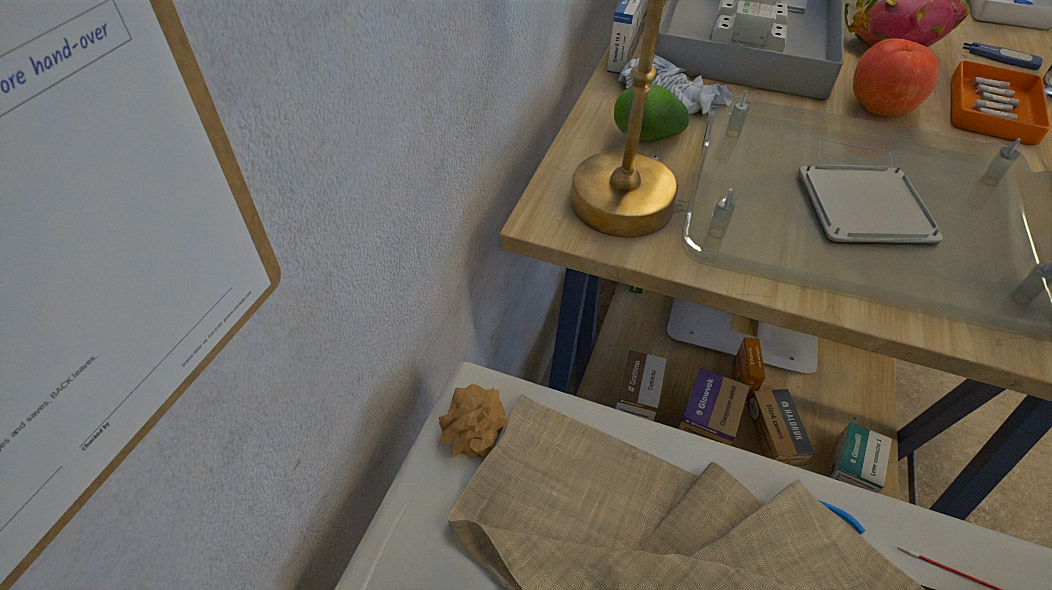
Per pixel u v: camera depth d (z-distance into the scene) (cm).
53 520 22.8
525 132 71.8
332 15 33.0
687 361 106.2
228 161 26.0
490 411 50.1
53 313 20.6
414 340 56.9
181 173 23.8
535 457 50.2
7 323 19.2
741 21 74.0
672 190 59.1
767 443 93.9
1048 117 69.2
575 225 59.6
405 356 55.9
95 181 20.6
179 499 32.1
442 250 57.3
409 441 63.2
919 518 47.7
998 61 82.1
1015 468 131.8
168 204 23.6
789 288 54.8
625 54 75.9
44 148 18.8
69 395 22.0
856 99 75.3
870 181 63.3
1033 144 69.4
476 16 50.2
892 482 92.6
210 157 24.9
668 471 49.6
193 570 34.9
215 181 25.5
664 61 76.8
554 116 82.1
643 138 66.6
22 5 17.1
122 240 22.2
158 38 21.3
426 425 52.2
